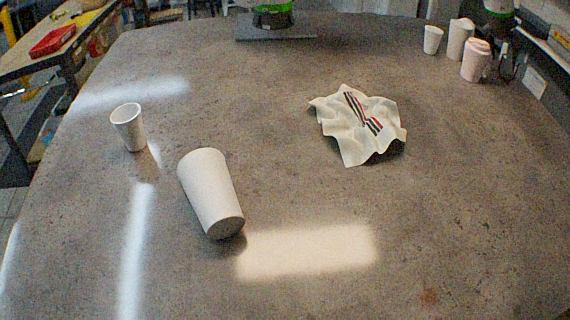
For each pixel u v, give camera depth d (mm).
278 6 1006
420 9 2602
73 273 444
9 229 1477
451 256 473
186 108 756
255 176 603
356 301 432
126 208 547
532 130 717
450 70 918
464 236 499
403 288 441
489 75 923
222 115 733
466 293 423
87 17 1466
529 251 459
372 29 1116
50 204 545
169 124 715
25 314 370
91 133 702
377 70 886
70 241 488
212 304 430
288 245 502
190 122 718
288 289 449
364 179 596
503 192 564
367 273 463
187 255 486
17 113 2416
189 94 799
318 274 465
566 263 423
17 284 407
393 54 968
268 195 572
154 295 434
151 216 537
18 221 507
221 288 449
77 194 567
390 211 544
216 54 955
